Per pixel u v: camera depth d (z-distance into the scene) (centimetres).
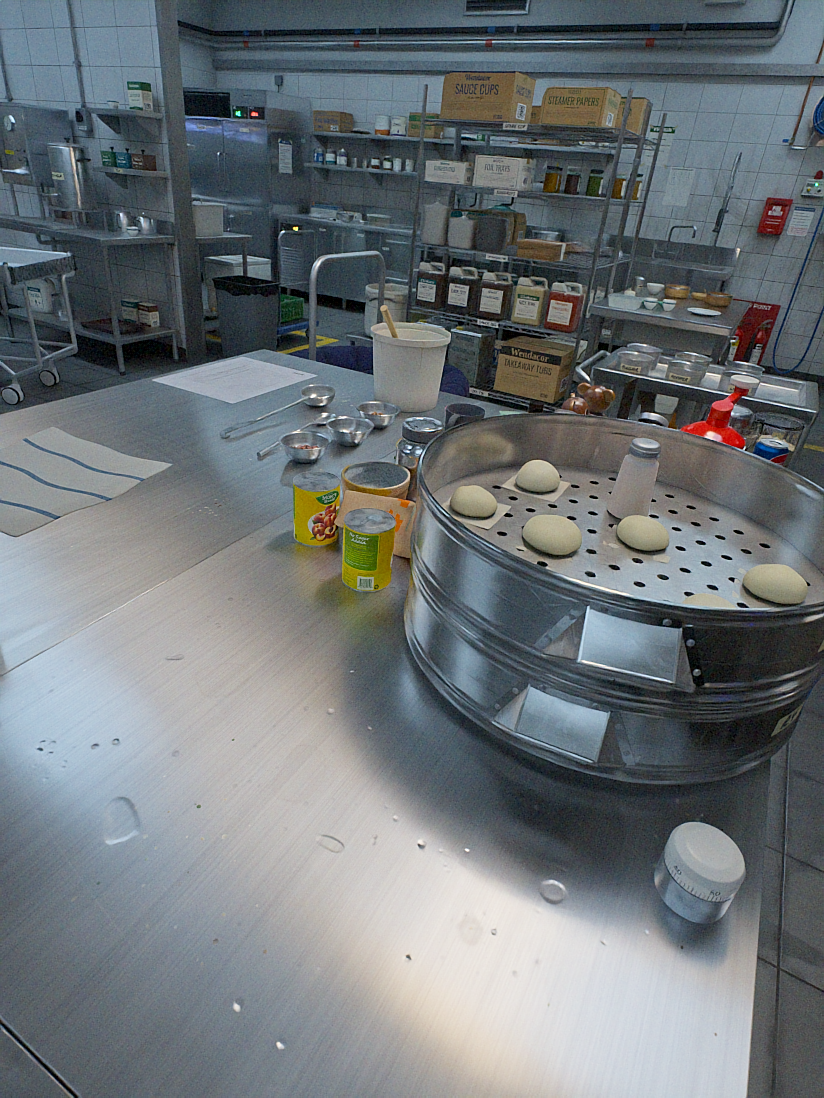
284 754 66.9
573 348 410.8
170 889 53.7
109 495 113.6
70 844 56.4
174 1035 44.8
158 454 131.2
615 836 61.5
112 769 63.6
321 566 99.1
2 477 116.6
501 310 394.2
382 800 62.9
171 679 75.2
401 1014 47.0
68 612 84.5
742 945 53.4
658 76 536.1
